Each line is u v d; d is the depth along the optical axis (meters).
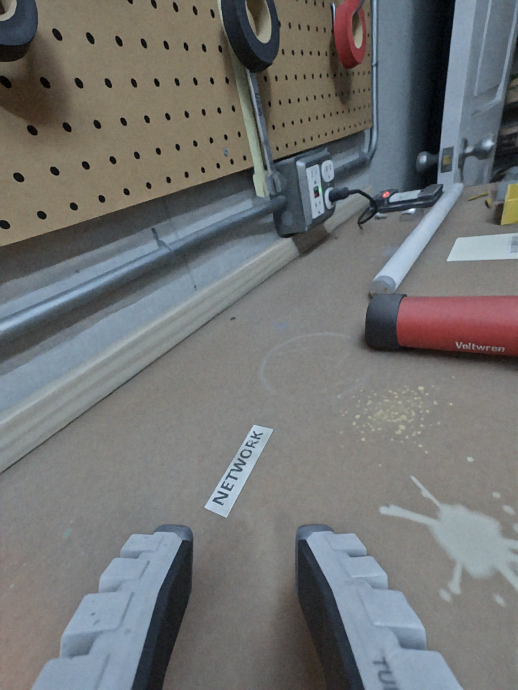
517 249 0.329
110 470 0.210
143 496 0.185
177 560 0.087
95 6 0.239
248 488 0.172
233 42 0.311
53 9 0.221
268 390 0.239
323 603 0.076
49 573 0.161
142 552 0.089
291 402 0.222
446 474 0.151
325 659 0.075
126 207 0.276
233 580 0.136
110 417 0.263
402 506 0.144
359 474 0.162
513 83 2.778
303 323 0.315
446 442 0.165
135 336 0.306
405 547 0.130
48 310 0.247
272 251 0.455
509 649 0.103
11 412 0.239
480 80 0.818
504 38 0.967
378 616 0.069
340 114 0.541
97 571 0.155
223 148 0.351
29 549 0.176
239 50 0.315
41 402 0.249
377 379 0.219
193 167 0.324
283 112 0.423
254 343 0.306
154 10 0.272
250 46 0.309
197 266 0.378
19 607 0.152
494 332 0.185
